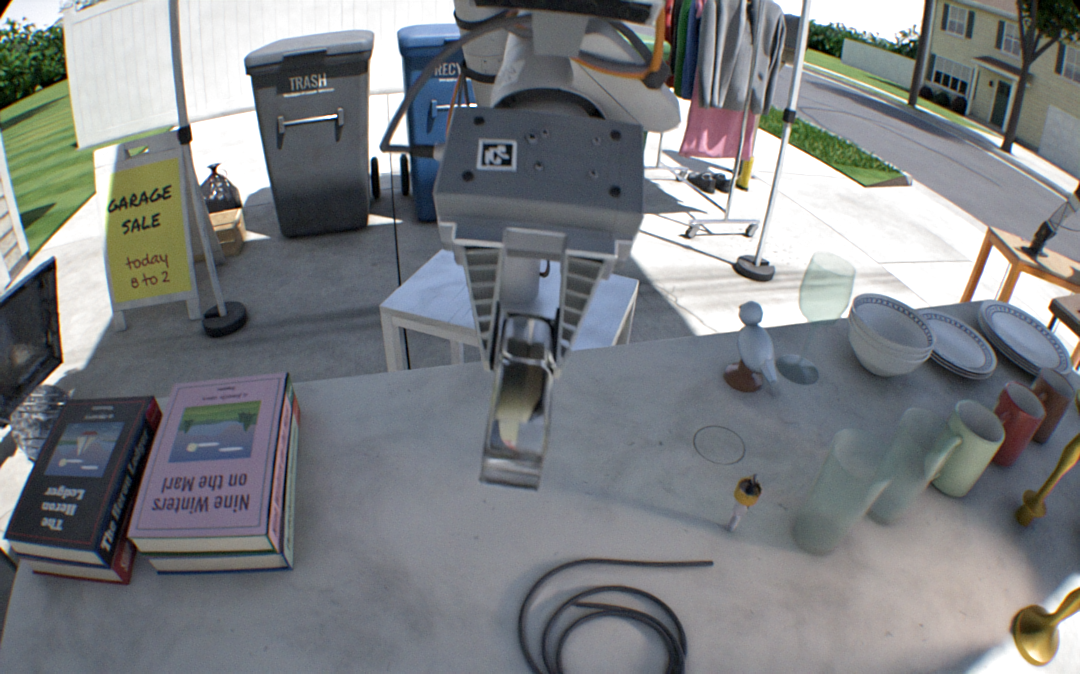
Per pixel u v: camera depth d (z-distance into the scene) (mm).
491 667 393
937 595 428
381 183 3290
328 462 557
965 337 805
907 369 677
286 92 2130
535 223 291
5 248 2155
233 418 514
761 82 2481
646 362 730
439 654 399
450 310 1022
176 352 1839
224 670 351
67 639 321
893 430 635
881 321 771
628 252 302
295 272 2356
